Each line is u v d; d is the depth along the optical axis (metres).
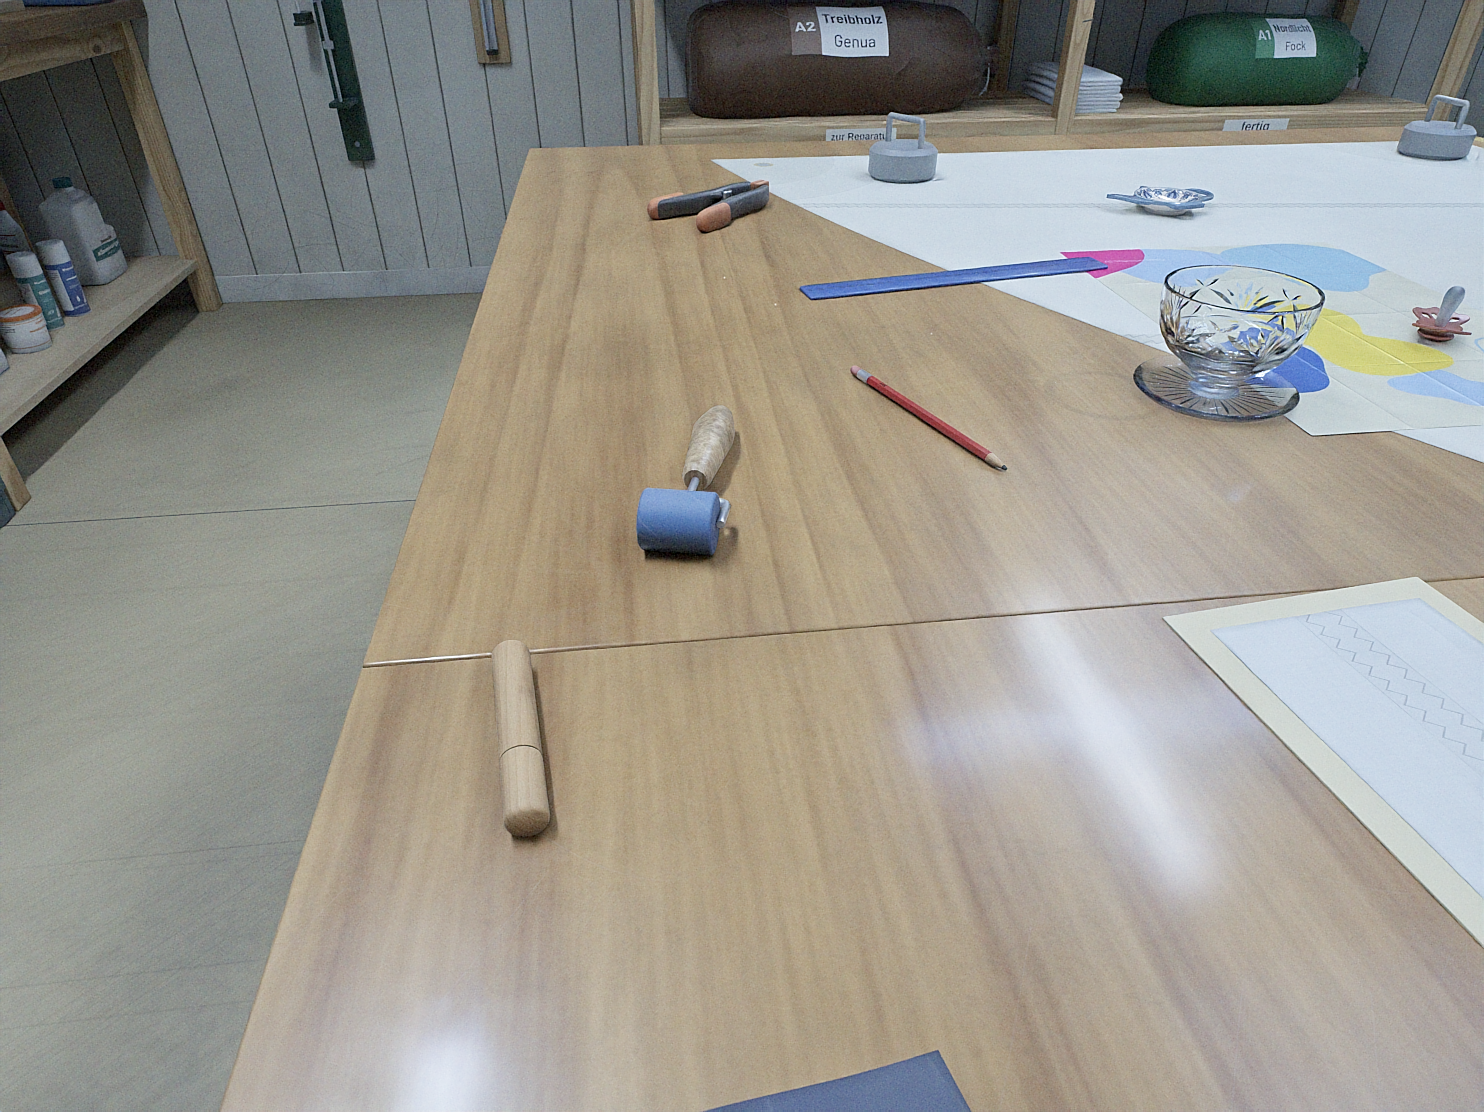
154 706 1.557
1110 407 0.658
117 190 2.972
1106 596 0.474
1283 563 0.498
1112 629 0.452
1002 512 0.542
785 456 0.598
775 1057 0.282
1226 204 1.128
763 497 0.556
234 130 2.919
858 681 0.421
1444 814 0.356
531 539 0.518
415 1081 0.276
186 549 1.946
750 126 2.551
